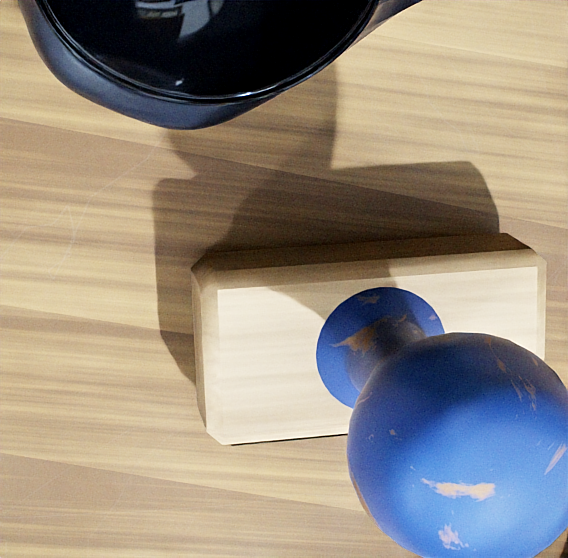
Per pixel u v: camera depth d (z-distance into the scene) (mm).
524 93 241
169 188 234
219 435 224
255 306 218
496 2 236
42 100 226
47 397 239
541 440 167
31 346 236
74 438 242
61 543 246
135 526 248
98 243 234
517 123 242
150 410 243
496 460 166
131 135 230
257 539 253
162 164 232
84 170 230
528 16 238
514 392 168
